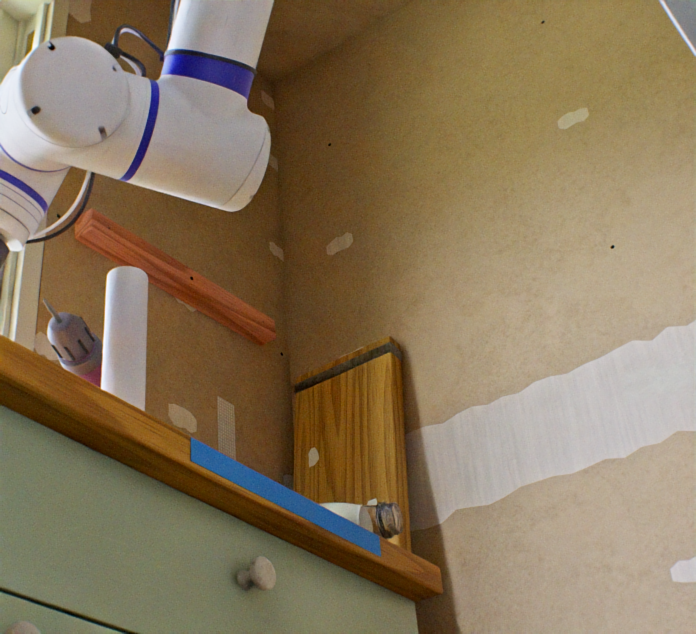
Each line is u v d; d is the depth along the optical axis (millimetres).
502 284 2068
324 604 1122
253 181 1063
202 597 969
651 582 1647
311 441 2093
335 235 2398
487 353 2018
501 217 2143
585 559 1726
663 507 1689
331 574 1155
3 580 792
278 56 2712
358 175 2441
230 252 2285
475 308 2081
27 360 857
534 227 2084
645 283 1886
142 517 946
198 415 1966
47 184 1096
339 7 2604
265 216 2474
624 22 2180
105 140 994
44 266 1778
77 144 970
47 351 1703
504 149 2218
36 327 1706
